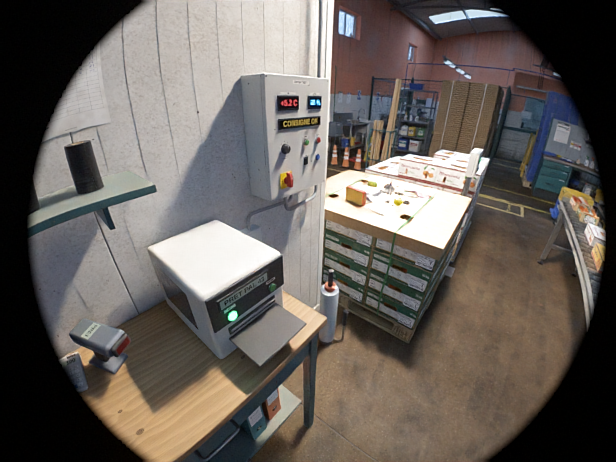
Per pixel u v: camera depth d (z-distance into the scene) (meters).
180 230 0.864
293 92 0.895
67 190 0.519
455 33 10.152
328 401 1.395
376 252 1.631
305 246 1.542
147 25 0.560
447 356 1.654
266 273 0.686
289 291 1.565
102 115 0.567
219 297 0.583
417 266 1.486
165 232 0.820
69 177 0.551
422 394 1.424
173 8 0.590
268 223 1.212
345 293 1.974
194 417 0.538
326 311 1.573
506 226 3.447
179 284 0.623
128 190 0.513
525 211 3.978
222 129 0.864
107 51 0.511
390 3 7.080
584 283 1.365
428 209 1.800
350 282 1.892
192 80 0.722
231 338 0.664
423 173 2.543
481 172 2.284
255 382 0.629
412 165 2.583
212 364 0.667
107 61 0.524
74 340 0.550
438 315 1.991
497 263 2.637
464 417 1.282
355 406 1.370
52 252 0.560
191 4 0.622
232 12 0.729
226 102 0.839
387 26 7.404
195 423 0.526
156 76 0.638
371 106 8.084
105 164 0.615
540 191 4.607
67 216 0.422
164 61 0.638
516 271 2.508
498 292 2.225
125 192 0.503
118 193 0.498
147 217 0.756
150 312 0.815
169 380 0.613
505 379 1.469
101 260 0.679
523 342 1.718
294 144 0.992
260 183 0.995
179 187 0.811
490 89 4.458
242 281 0.628
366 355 1.672
